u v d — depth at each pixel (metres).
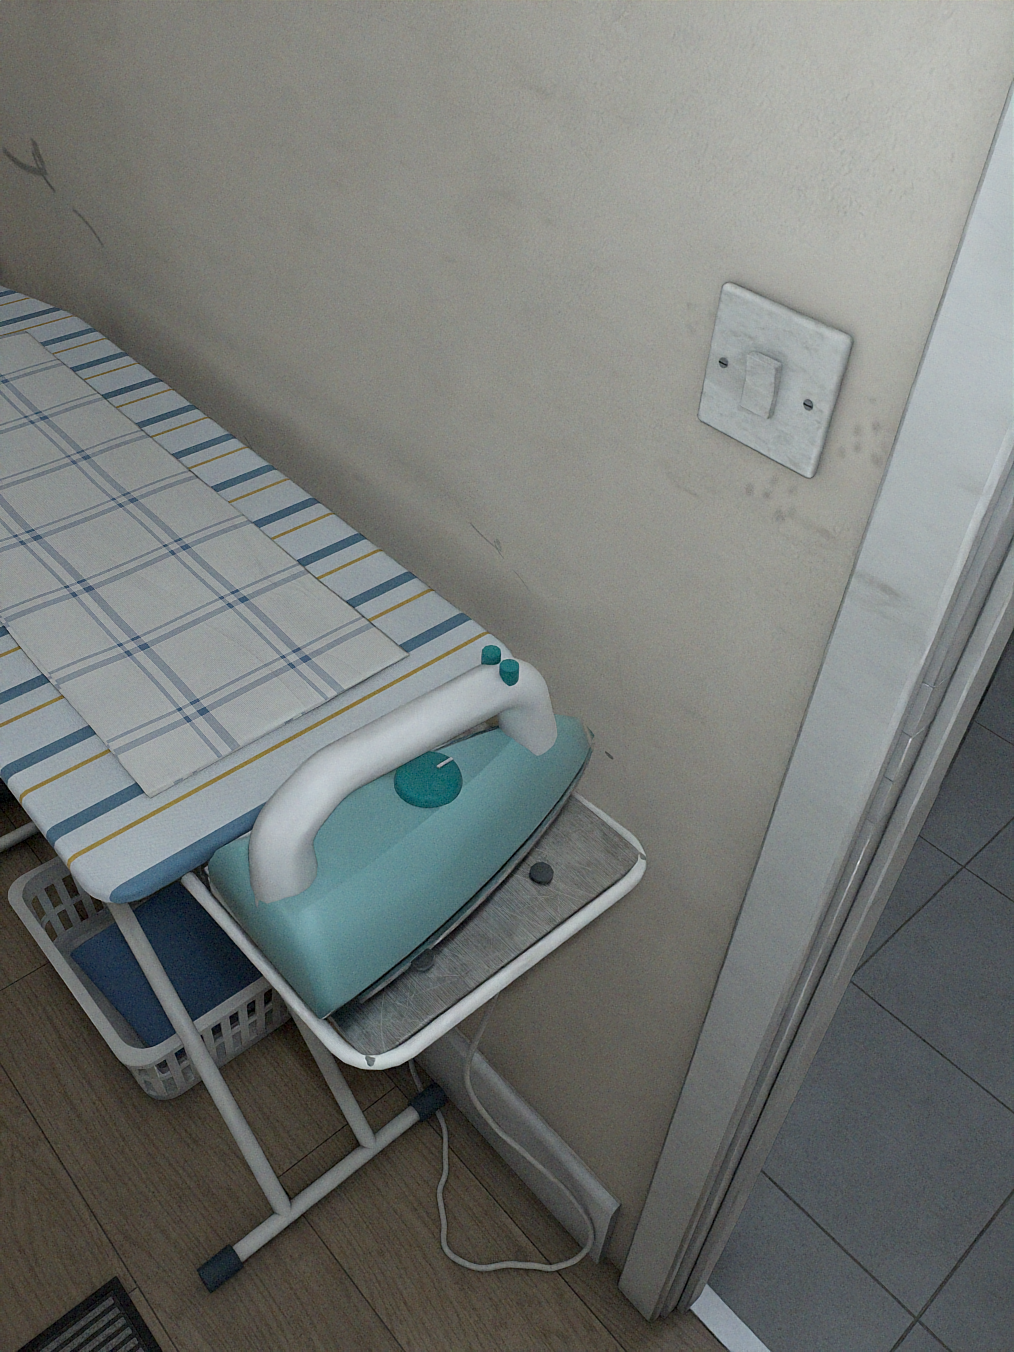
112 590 0.912
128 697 0.822
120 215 1.165
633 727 0.877
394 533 1.024
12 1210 1.379
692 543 0.742
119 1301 1.306
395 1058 0.638
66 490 1.011
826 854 0.748
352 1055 0.639
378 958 0.648
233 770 0.780
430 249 0.815
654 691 0.839
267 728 0.806
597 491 0.791
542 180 0.705
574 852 0.752
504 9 0.670
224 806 0.756
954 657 0.642
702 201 0.623
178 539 0.966
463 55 0.710
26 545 0.950
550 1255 1.377
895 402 0.586
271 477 1.047
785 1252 1.396
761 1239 1.405
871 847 0.754
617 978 1.065
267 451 1.143
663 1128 1.125
